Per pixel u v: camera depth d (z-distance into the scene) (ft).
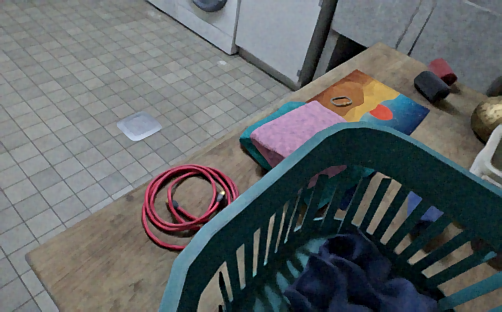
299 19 6.097
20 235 3.992
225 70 7.304
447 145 2.531
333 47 6.247
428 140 2.533
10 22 7.137
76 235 1.530
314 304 1.445
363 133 1.441
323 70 6.635
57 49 6.753
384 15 5.221
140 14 8.420
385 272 1.502
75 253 1.472
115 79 6.404
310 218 1.595
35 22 7.309
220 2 6.941
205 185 1.861
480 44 4.539
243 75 7.290
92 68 6.518
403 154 1.442
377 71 3.169
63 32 7.227
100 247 1.510
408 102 2.863
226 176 1.888
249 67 7.565
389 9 5.126
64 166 4.796
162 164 5.140
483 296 1.680
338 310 1.373
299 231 1.679
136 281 1.434
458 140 2.603
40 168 4.700
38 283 3.659
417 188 1.462
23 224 4.092
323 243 1.686
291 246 1.672
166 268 1.496
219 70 7.261
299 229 1.665
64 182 4.610
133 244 1.548
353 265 1.512
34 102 5.589
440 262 1.778
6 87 5.723
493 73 4.599
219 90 6.748
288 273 1.569
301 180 1.338
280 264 1.593
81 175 4.739
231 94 6.724
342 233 1.686
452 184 1.362
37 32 7.052
